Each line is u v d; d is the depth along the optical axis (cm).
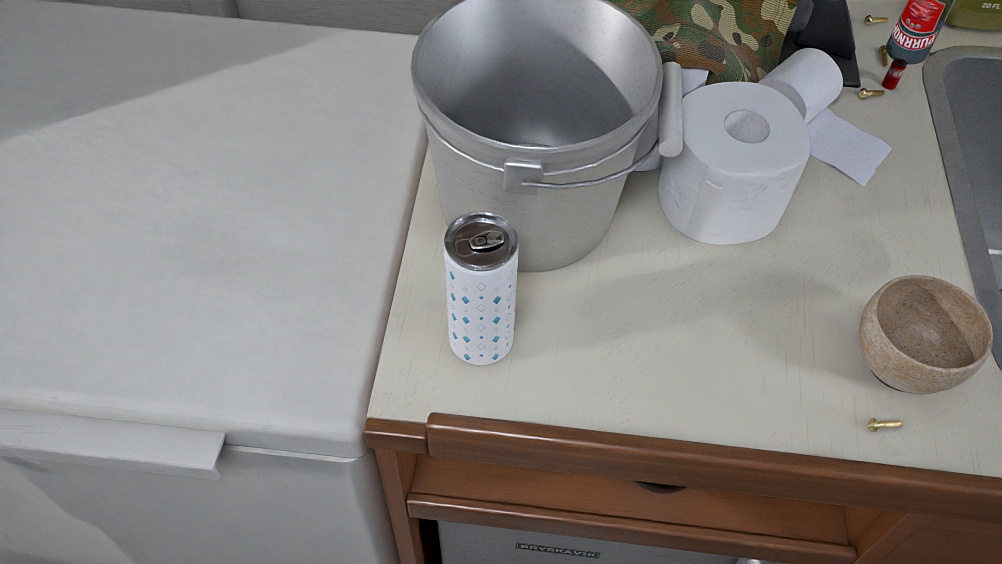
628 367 70.5
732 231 76.2
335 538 95.0
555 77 78.3
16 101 94.5
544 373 70.1
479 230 62.0
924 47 84.3
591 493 84.7
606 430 67.2
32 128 92.2
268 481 83.5
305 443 74.2
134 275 81.3
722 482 66.0
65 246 83.1
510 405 68.3
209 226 84.8
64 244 83.3
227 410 73.4
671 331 72.6
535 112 81.6
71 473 87.8
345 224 85.2
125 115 93.5
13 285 80.4
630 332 72.5
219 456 79.8
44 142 91.0
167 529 99.1
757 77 86.1
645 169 82.9
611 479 85.6
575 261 76.3
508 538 92.1
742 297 74.7
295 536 96.0
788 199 75.0
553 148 61.2
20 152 90.1
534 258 73.7
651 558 91.9
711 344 71.9
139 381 74.8
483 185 66.4
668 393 69.2
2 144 90.8
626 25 70.2
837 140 85.7
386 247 83.6
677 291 75.0
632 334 72.4
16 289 80.2
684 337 72.3
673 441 64.2
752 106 74.8
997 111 98.3
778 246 78.0
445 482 85.2
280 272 81.7
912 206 81.0
